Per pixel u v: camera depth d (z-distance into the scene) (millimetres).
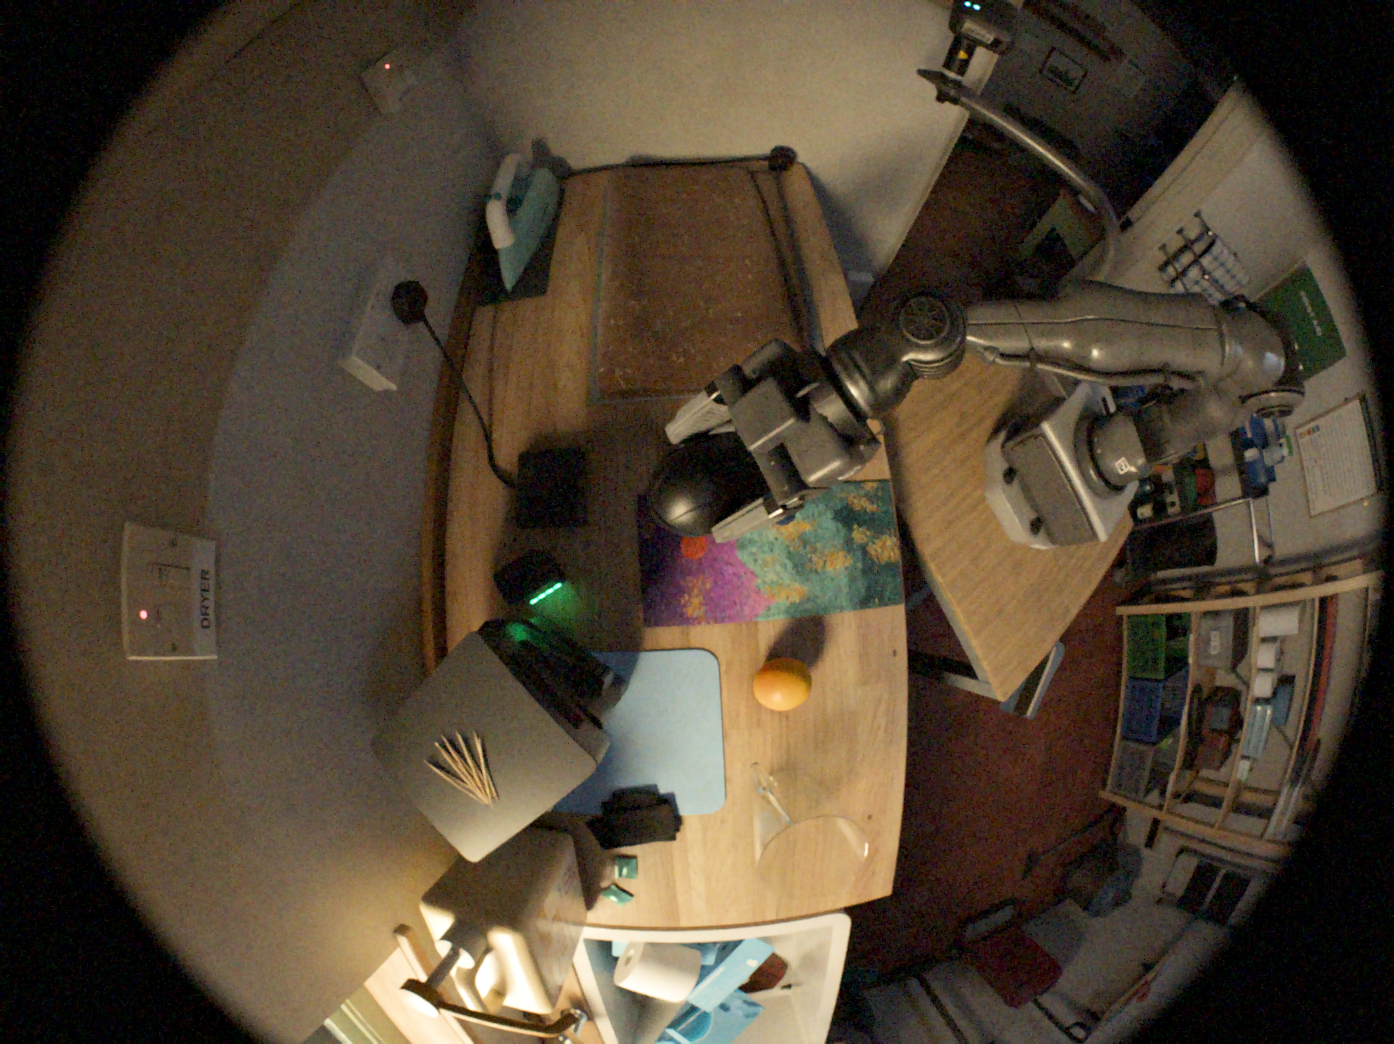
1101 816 1094
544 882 320
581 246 627
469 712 274
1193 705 759
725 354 545
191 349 138
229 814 111
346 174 259
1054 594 566
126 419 83
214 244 128
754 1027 414
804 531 526
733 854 440
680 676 491
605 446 552
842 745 473
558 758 269
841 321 594
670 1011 485
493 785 261
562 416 561
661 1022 443
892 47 374
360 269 336
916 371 225
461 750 267
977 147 2074
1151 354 125
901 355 209
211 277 138
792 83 498
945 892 1113
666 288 573
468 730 271
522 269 598
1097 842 1067
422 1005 103
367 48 174
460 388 573
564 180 672
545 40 372
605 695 430
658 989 331
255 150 123
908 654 897
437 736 269
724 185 613
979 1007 545
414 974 191
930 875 1145
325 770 243
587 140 621
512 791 261
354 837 241
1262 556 588
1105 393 1332
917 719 1310
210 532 172
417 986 117
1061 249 1846
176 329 117
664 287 573
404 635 435
